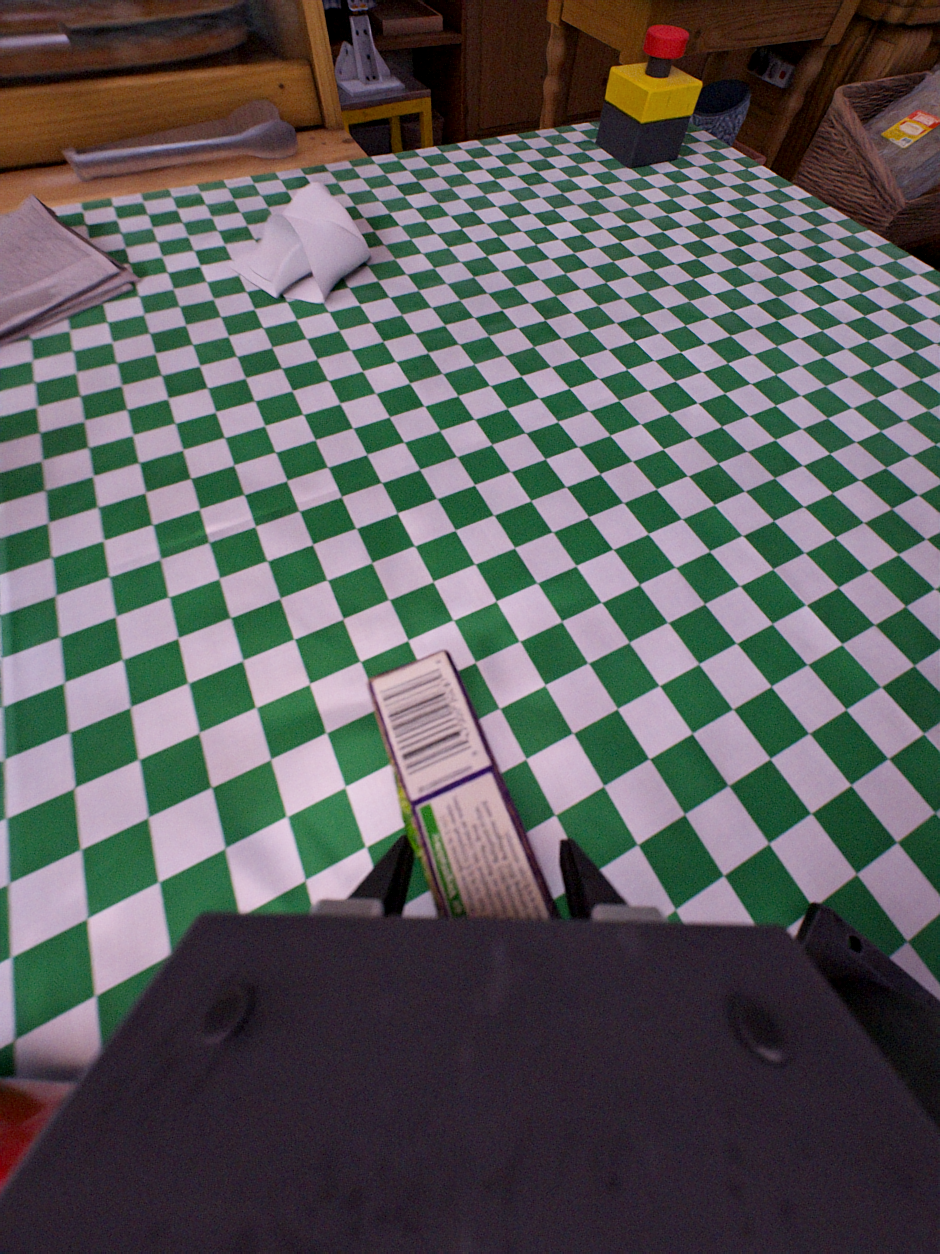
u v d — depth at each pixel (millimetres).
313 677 192
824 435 274
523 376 288
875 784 181
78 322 295
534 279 340
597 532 234
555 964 59
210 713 184
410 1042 51
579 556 226
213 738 179
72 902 153
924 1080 106
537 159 437
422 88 1428
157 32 494
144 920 151
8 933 148
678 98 402
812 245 382
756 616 215
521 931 64
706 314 328
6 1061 135
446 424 265
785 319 329
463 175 415
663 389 288
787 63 1526
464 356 295
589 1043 50
